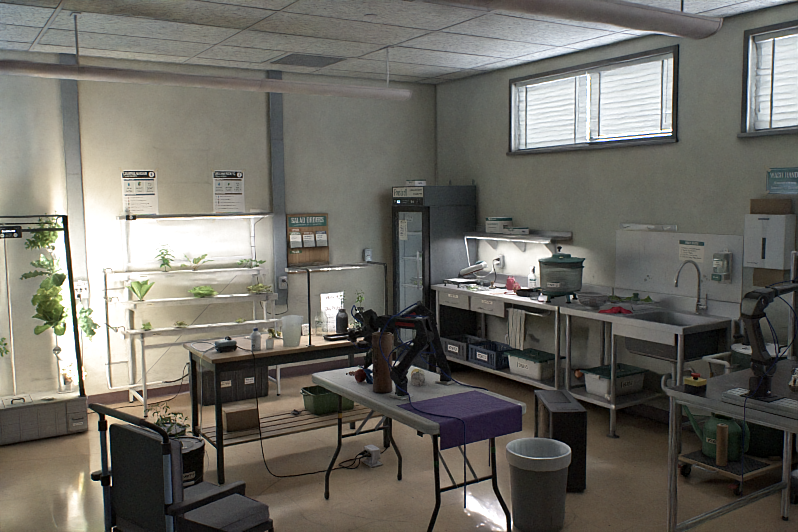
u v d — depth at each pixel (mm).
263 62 6601
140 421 2692
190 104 6679
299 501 4381
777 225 4783
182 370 6822
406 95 6038
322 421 5146
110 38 5542
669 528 3484
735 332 5214
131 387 6524
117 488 2995
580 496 4402
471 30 5421
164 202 6623
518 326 6131
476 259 7641
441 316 7398
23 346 6110
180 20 5002
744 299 3085
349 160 7567
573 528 3985
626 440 5383
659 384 5793
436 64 6826
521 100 7013
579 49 6180
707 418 5119
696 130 5377
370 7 4718
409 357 3789
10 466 5014
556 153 6581
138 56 6261
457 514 4177
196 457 4514
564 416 4414
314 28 5293
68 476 4821
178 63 6592
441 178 8072
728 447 4569
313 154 7351
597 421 5837
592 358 6370
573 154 6410
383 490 4528
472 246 7536
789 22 4743
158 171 6575
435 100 8064
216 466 4966
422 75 7449
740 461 4575
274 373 7303
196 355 4921
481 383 7048
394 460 5037
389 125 7784
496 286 6969
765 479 4626
